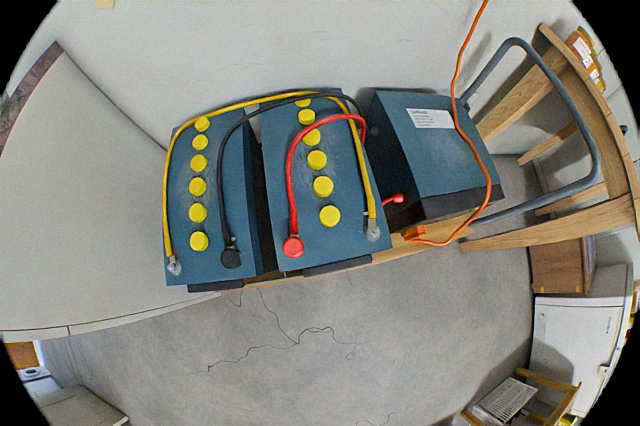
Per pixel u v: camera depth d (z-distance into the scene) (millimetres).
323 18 227
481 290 752
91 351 571
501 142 777
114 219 254
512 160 952
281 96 325
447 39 250
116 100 226
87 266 168
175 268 250
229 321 726
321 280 775
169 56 211
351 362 691
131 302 254
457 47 265
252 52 274
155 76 235
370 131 402
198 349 684
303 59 318
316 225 278
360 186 292
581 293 305
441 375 652
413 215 336
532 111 442
